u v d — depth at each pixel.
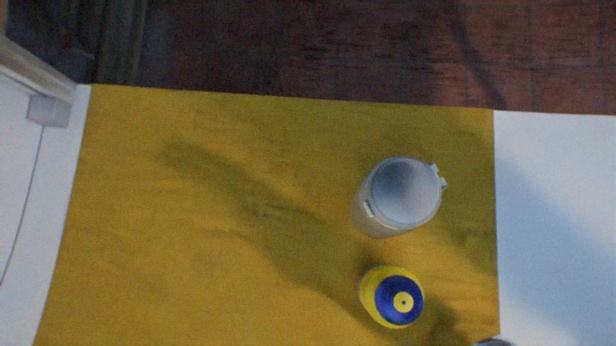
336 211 0.636
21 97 0.620
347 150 0.656
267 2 1.500
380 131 0.663
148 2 1.495
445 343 0.527
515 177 0.650
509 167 0.653
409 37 1.475
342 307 0.607
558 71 1.451
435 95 1.431
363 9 1.497
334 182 0.645
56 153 0.653
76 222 0.630
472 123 0.667
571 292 0.615
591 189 0.647
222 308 0.606
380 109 0.671
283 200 0.639
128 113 0.666
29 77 0.579
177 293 0.610
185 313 0.604
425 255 0.623
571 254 0.626
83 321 0.601
